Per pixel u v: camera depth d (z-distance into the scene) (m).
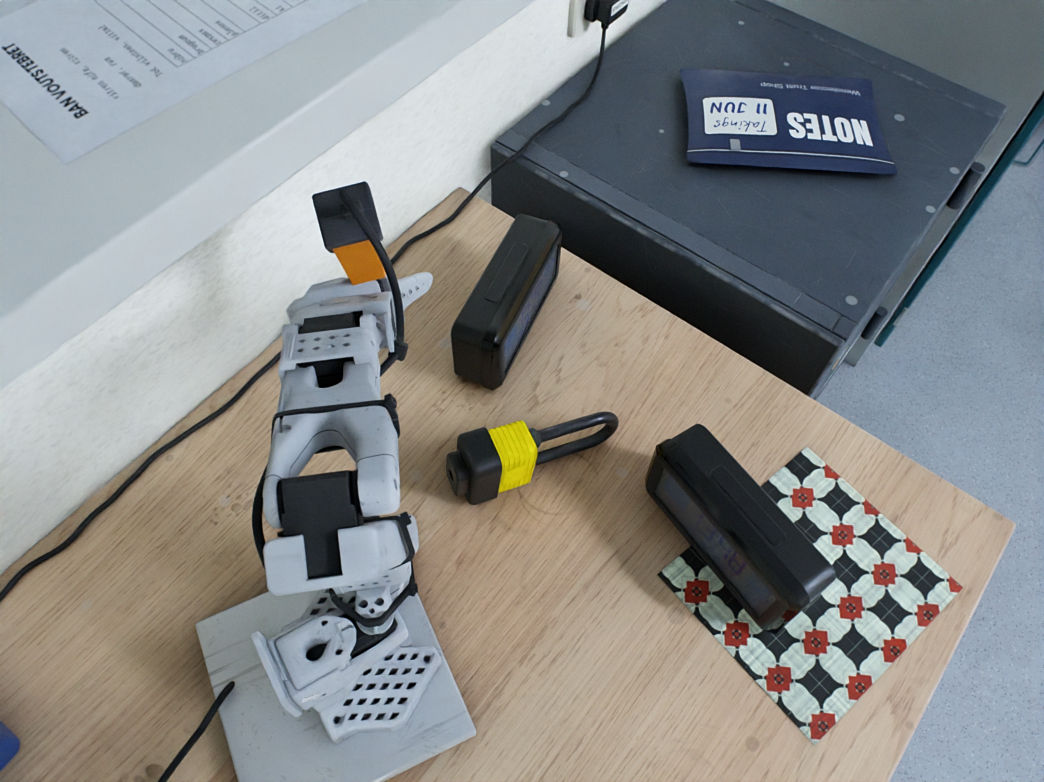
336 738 0.503
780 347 0.722
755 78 0.832
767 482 0.634
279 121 0.251
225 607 0.578
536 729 0.536
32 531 0.599
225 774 0.519
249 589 0.585
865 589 0.588
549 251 0.666
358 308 0.484
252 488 0.629
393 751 0.513
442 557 0.600
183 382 0.645
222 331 0.649
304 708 0.486
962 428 1.501
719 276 0.712
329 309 0.484
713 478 0.551
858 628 0.572
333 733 0.504
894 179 0.779
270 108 0.254
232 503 0.621
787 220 0.748
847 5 1.096
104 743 0.527
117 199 0.232
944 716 1.224
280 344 0.703
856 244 0.733
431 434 0.656
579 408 0.671
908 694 0.549
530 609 0.579
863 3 1.080
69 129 0.248
